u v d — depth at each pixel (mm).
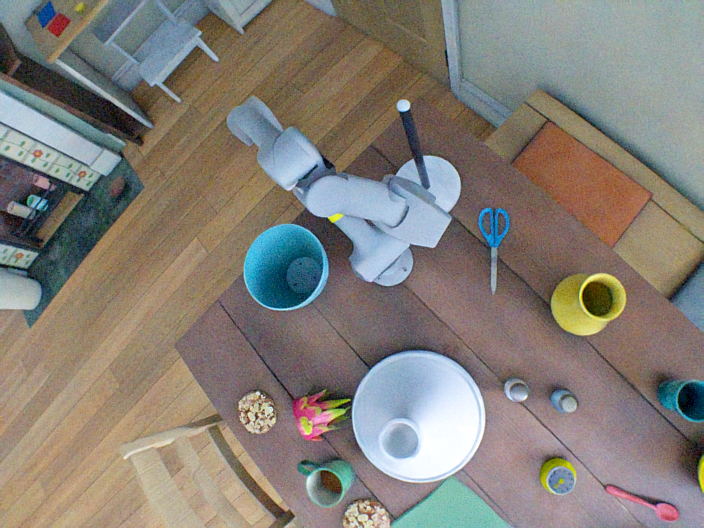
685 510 615
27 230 2156
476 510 718
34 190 2314
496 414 755
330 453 828
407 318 850
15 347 2214
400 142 946
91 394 1955
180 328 1877
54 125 1827
